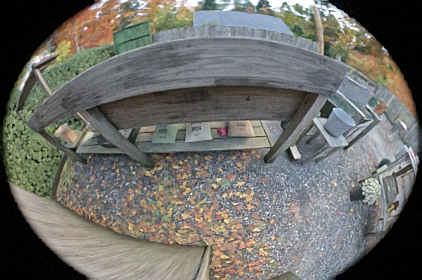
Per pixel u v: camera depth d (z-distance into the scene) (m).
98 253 0.159
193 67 0.267
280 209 0.735
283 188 0.847
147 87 0.312
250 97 0.477
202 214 0.763
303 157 1.015
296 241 0.508
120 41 1.421
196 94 0.461
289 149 1.024
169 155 1.111
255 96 0.471
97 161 1.086
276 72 0.272
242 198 0.834
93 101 0.315
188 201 0.836
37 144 0.583
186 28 1.573
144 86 0.307
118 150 0.912
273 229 0.630
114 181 0.936
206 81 0.312
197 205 0.806
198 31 1.682
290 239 0.537
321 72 0.235
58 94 0.217
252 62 0.251
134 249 0.358
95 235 0.346
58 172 0.878
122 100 0.444
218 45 0.208
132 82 0.285
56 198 0.651
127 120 0.569
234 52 0.226
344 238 0.326
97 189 0.853
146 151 0.894
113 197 0.824
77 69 1.042
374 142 1.000
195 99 0.485
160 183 0.937
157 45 0.192
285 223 0.646
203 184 0.926
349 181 0.746
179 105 0.510
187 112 0.553
